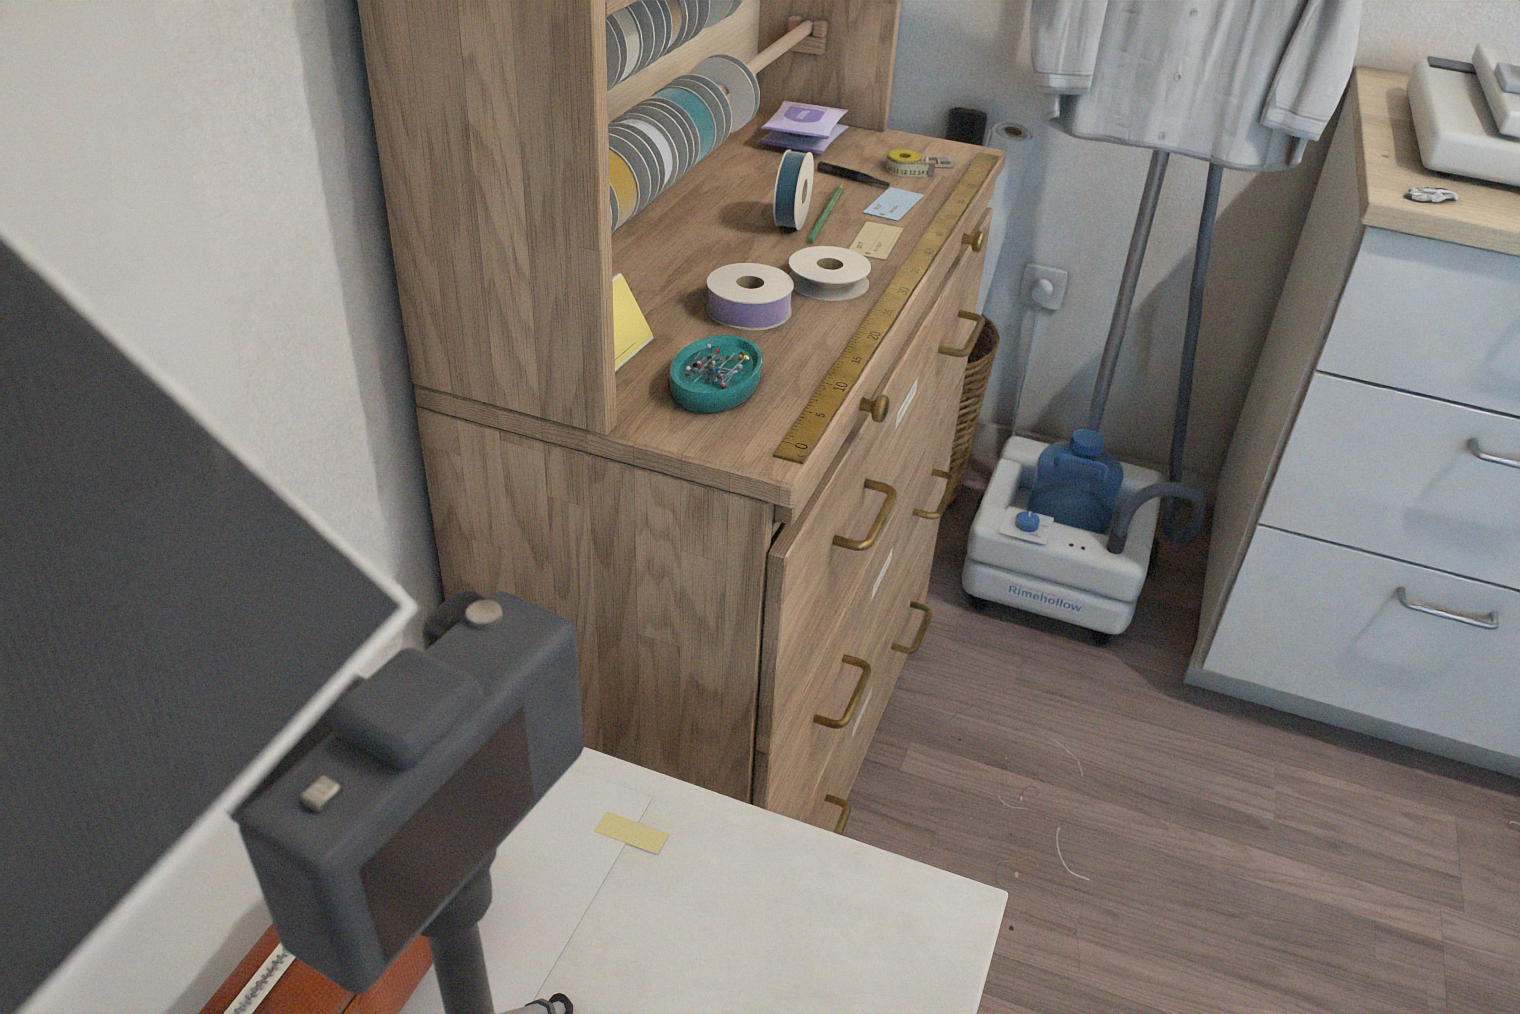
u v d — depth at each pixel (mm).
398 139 868
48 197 608
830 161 1454
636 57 993
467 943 409
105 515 112
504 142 837
